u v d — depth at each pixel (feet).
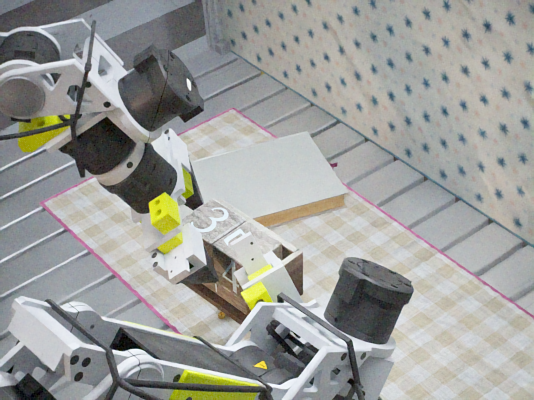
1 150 5.559
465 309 4.526
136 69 3.340
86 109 3.309
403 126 5.124
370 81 5.166
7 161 5.487
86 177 5.343
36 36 3.345
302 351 3.166
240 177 5.099
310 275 4.734
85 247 4.967
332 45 5.275
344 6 5.053
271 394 2.764
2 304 4.741
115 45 11.328
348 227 4.941
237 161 5.193
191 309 4.636
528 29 4.181
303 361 3.130
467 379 4.255
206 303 4.655
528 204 4.665
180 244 3.606
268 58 5.792
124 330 2.549
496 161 4.705
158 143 3.843
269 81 5.831
